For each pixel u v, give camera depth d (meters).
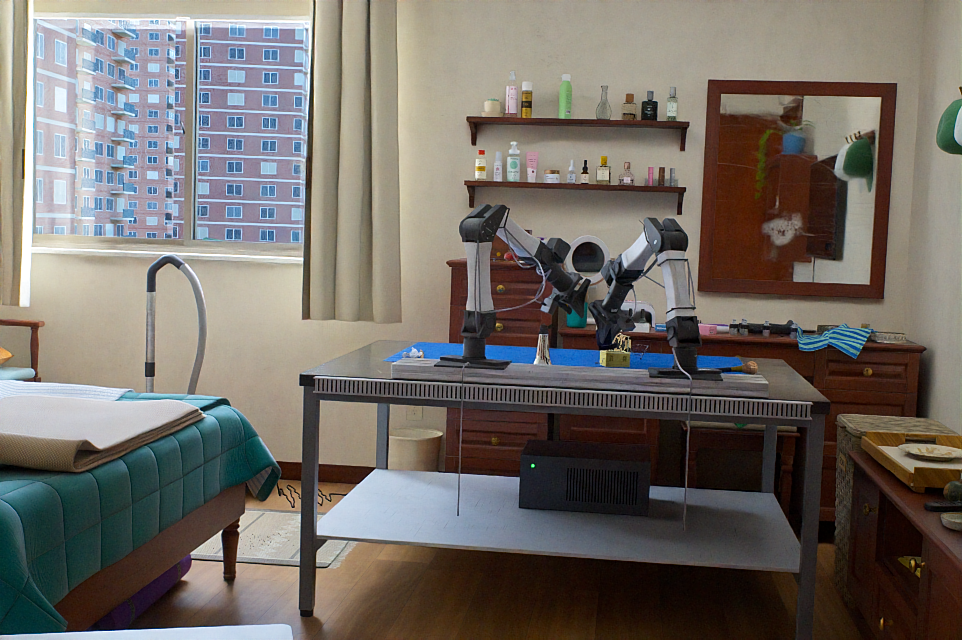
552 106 4.798
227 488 3.494
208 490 3.271
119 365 5.123
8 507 2.286
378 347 4.013
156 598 3.333
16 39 4.881
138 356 5.109
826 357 4.245
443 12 4.825
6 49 4.822
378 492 3.888
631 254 3.444
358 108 4.667
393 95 4.694
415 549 4.048
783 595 3.676
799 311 4.735
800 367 4.259
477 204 4.868
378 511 3.633
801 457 4.407
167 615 3.294
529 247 3.366
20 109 4.905
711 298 4.776
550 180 4.723
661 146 4.754
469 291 3.271
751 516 3.739
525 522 3.562
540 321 4.469
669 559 3.215
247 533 4.155
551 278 3.462
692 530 3.537
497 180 4.777
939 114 4.278
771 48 4.670
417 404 3.231
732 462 4.816
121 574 2.774
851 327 4.714
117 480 2.695
